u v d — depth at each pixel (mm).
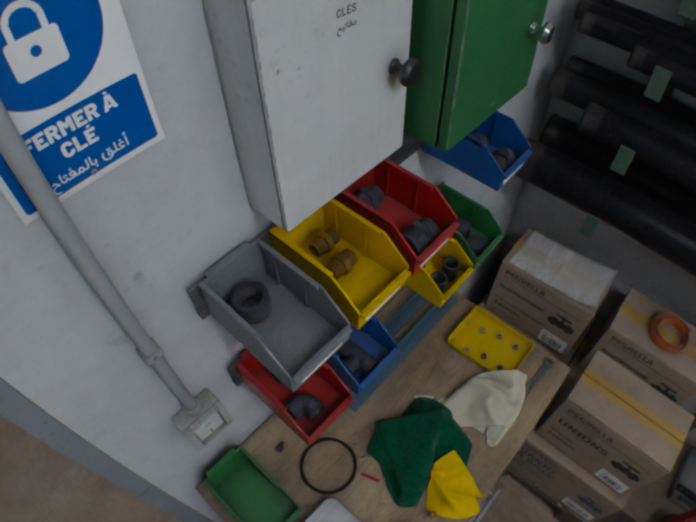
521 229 1753
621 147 946
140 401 621
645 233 1039
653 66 802
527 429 948
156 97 401
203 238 550
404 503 854
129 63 358
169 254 521
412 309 1146
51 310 432
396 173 702
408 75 503
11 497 1673
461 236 894
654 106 1024
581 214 1511
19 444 1820
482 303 1740
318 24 402
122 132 389
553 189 1165
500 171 729
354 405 997
